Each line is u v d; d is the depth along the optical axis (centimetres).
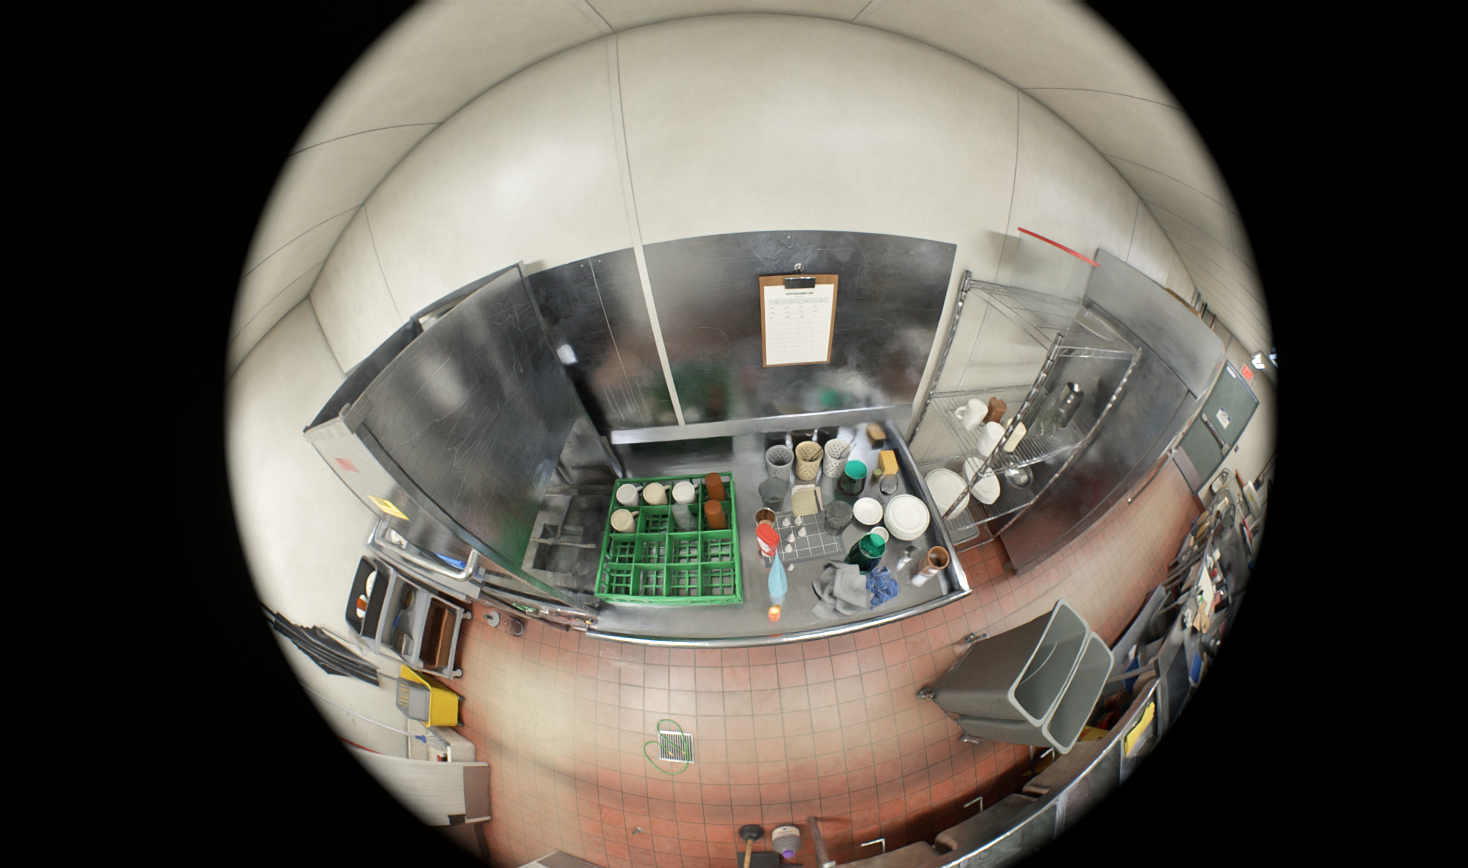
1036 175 49.3
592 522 121.0
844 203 66.1
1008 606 123.9
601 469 125.1
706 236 71.1
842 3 20.1
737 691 116.6
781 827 44.1
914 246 73.7
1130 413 58.5
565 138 46.1
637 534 98.8
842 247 74.7
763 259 76.6
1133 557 95.6
